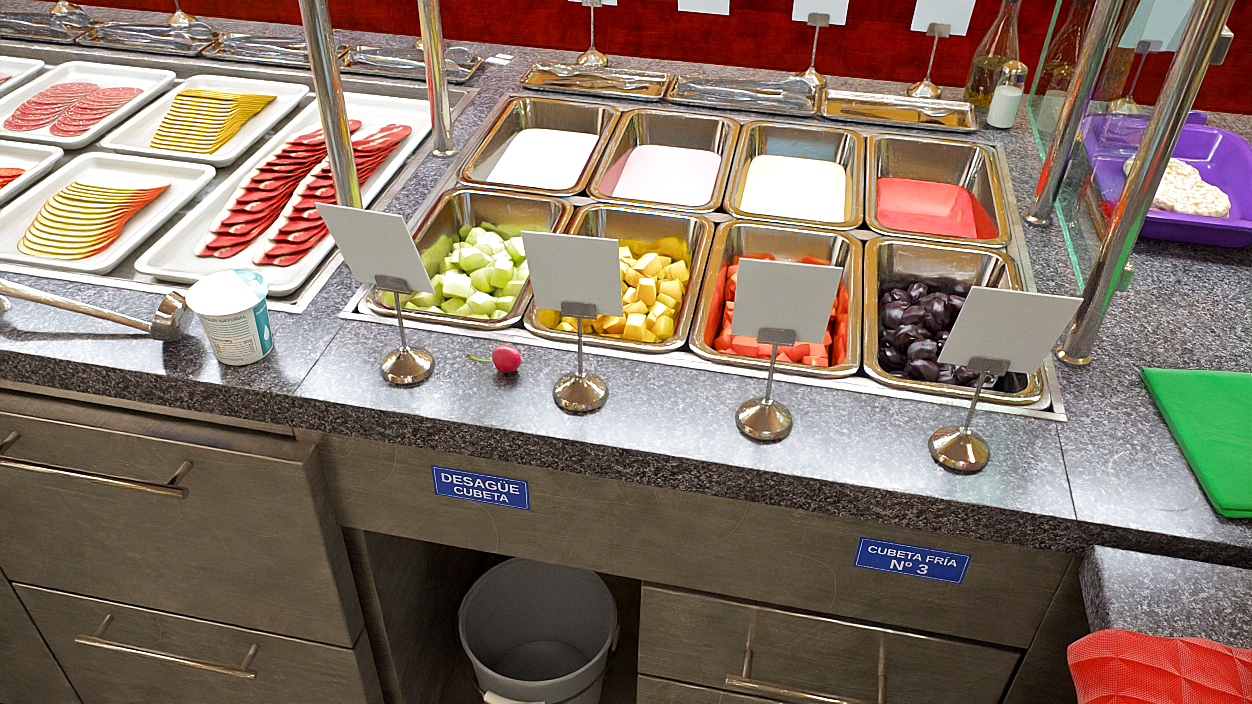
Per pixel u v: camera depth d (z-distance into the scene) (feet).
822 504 2.610
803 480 2.570
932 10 4.260
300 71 4.636
